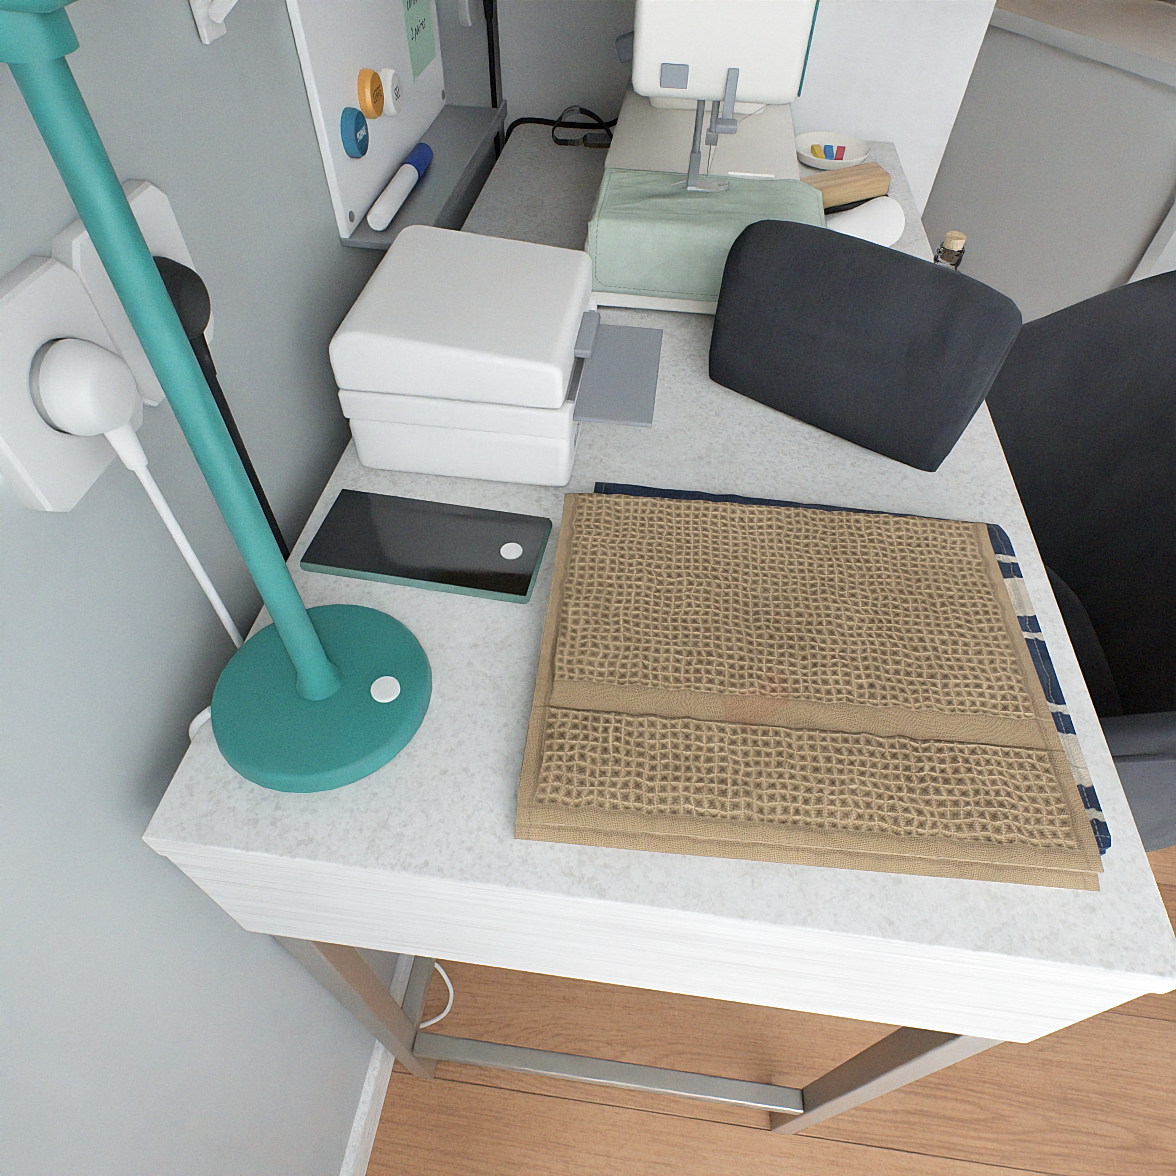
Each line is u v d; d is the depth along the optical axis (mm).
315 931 458
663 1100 934
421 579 462
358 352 457
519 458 504
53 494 313
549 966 451
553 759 371
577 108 912
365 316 460
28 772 330
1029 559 495
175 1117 479
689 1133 913
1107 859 366
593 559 458
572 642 418
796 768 371
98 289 325
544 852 363
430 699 417
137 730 400
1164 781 511
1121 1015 1005
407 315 466
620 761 371
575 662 409
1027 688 404
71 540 340
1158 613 763
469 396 471
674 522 480
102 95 330
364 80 558
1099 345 771
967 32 885
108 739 379
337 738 382
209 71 400
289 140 488
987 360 470
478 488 529
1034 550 500
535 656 437
